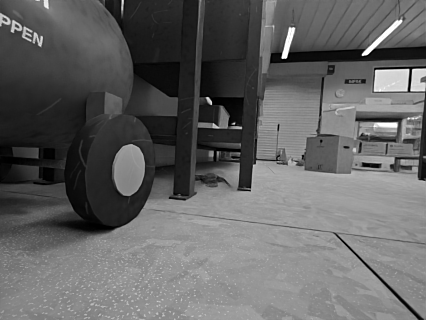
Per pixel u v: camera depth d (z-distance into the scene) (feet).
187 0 1.705
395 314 0.537
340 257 0.838
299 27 18.150
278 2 15.369
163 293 0.565
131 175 1.058
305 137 22.676
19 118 0.842
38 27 0.737
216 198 1.812
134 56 2.803
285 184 3.048
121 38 1.206
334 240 1.013
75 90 0.949
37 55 0.757
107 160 0.900
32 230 0.924
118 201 0.991
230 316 0.499
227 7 2.522
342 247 0.936
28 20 0.704
